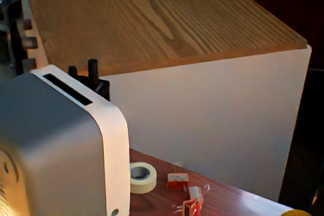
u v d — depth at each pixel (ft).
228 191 2.590
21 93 2.009
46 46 3.655
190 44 3.767
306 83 7.504
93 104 1.957
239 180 4.512
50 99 1.978
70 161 1.825
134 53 3.607
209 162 4.255
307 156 6.796
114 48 3.665
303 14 6.979
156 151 3.981
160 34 3.901
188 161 4.163
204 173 4.306
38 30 3.953
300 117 7.606
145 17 4.179
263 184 4.658
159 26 4.031
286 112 4.246
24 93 2.009
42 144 1.754
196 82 3.746
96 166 1.941
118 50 3.640
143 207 2.472
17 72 8.065
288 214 2.182
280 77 4.007
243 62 3.796
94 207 2.043
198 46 3.742
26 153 1.713
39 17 4.102
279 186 4.755
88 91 2.049
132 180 2.545
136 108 3.686
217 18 4.214
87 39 3.779
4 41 9.507
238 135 4.199
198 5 4.452
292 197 6.099
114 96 3.562
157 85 3.639
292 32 4.021
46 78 2.117
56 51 3.592
